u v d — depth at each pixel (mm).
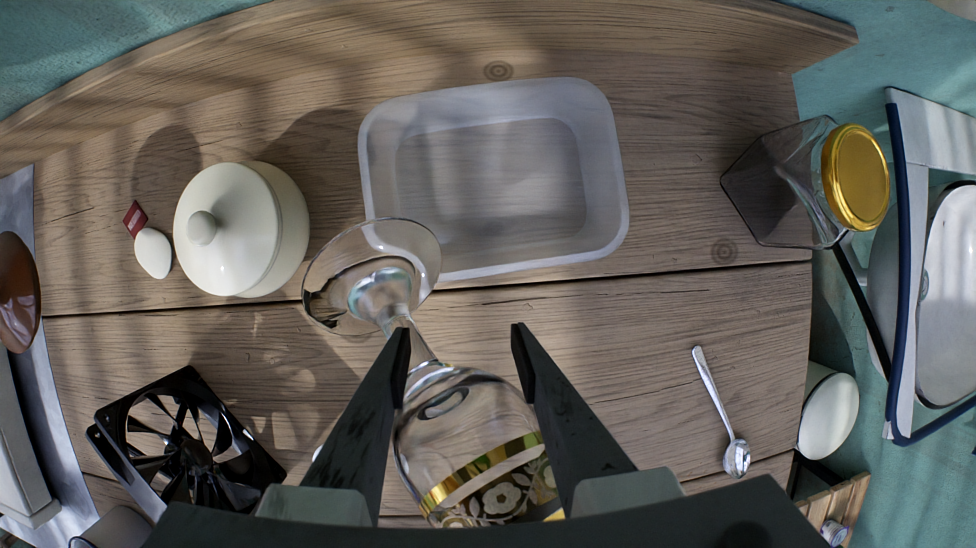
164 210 283
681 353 306
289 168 285
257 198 217
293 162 284
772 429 316
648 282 300
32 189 271
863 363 895
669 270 301
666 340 304
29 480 260
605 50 282
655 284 300
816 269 1114
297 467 305
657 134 291
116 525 270
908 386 323
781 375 312
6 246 160
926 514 563
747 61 277
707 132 292
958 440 518
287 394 299
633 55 285
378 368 104
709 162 294
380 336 297
